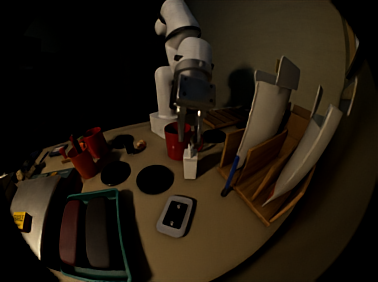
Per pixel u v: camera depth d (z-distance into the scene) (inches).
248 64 30.84
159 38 119.12
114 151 15.29
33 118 23.29
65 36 36.14
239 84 37.51
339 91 8.34
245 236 5.87
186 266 4.27
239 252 4.80
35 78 19.17
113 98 132.74
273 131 8.93
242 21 24.43
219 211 8.23
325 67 9.77
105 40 89.70
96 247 3.33
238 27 27.18
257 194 7.45
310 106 16.72
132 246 5.18
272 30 17.74
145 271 3.59
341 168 2.70
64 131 45.55
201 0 34.28
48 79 33.17
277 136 9.40
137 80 130.49
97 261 2.47
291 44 15.24
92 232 4.17
